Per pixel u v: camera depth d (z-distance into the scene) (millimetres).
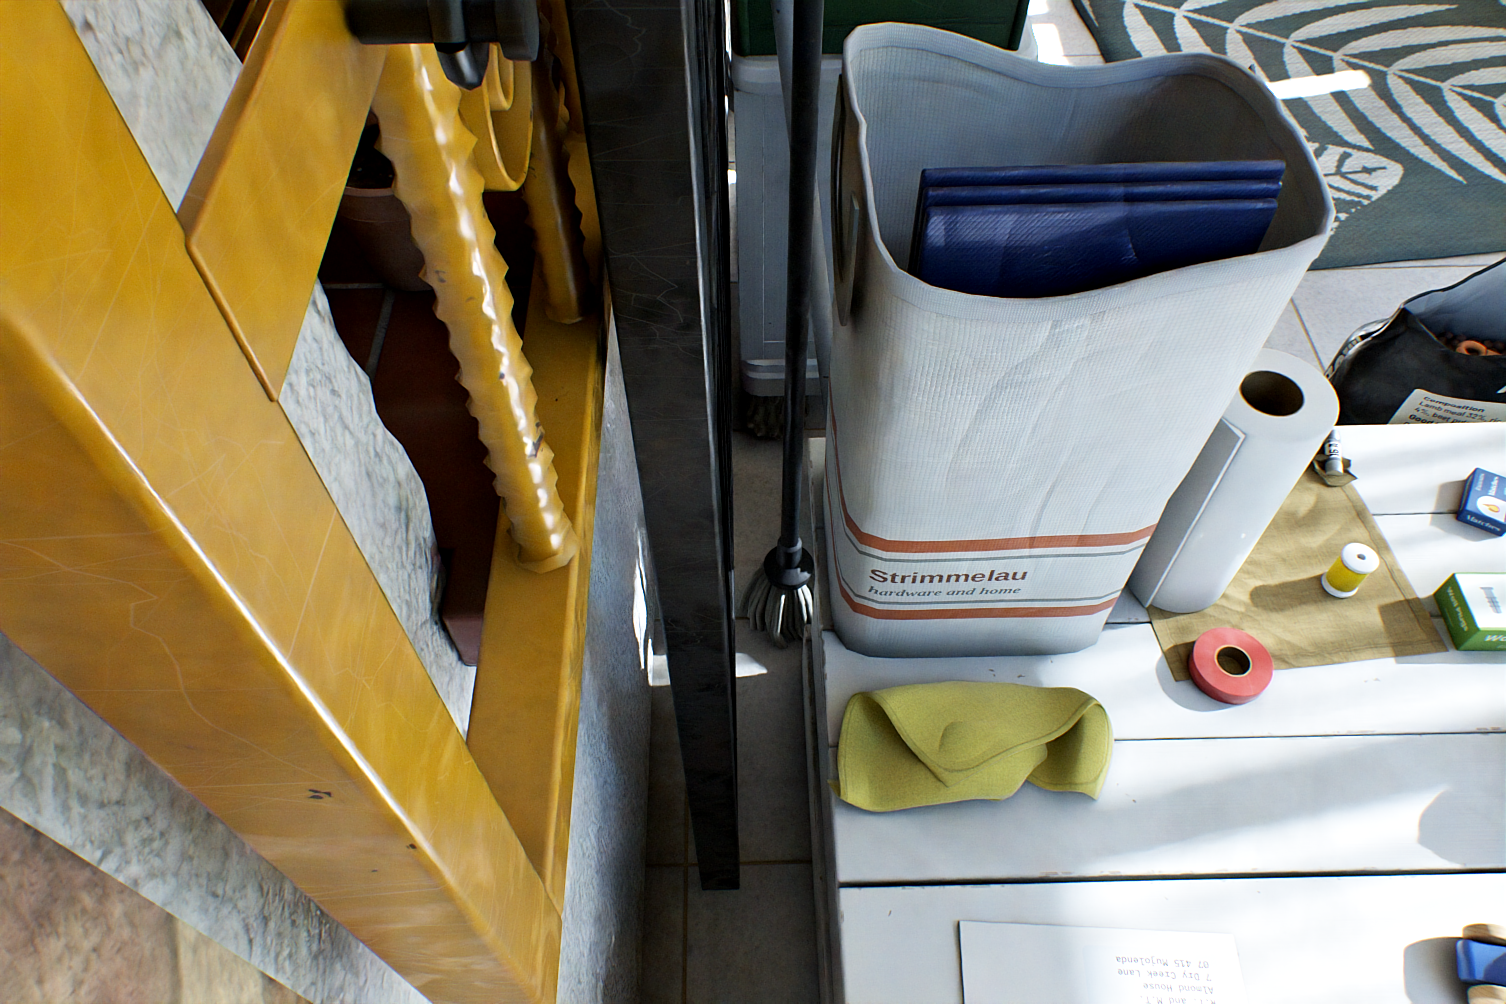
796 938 1210
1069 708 840
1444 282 1823
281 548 153
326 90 171
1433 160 2009
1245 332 594
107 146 113
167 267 124
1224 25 2285
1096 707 840
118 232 115
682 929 1217
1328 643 904
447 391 519
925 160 754
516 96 376
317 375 324
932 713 838
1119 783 835
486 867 266
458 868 241
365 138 538
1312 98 2128
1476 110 2099
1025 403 639
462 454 496
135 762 227
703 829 988
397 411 511
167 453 123
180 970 229
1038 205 552
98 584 133
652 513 584
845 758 839
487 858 267
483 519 474
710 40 849
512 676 391
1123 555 786
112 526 123
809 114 831
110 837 216
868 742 851
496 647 398
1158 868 796
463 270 298
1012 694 857
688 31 363
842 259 711
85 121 110
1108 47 2240
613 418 1061
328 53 172
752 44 1125
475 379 333
